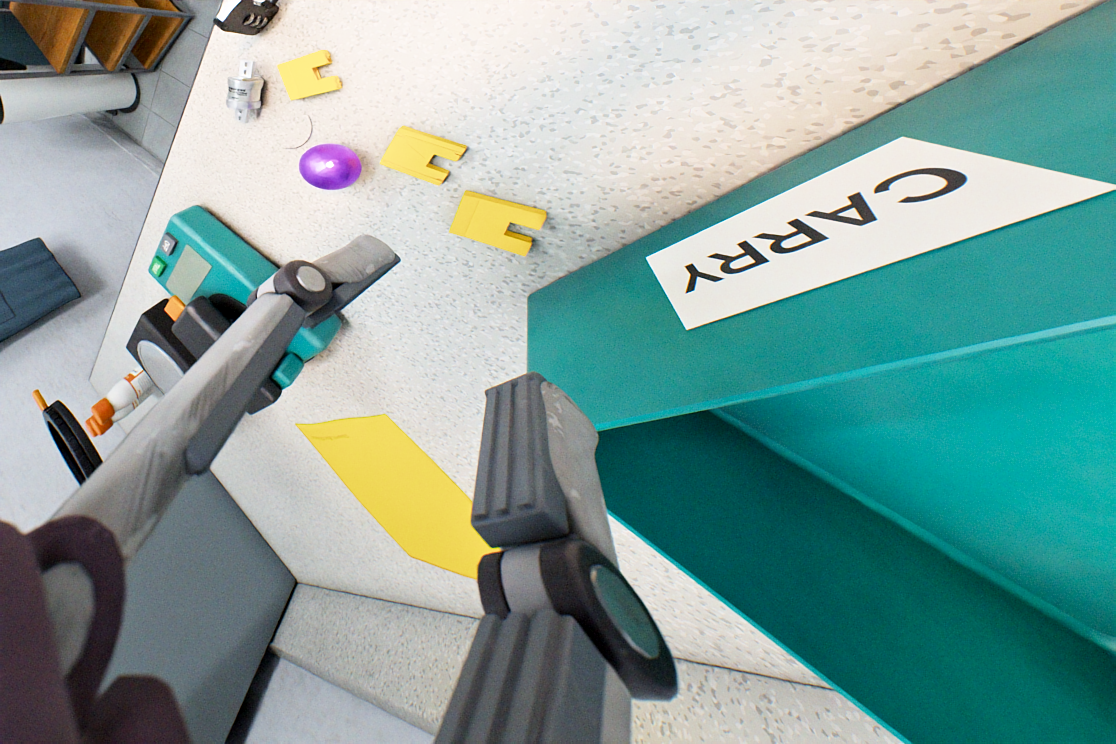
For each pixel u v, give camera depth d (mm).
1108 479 109
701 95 139
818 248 98
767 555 114
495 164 191
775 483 138
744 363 90
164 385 466
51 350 1008
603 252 173
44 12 1288
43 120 2031
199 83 319
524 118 177
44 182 1592
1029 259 67
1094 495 111
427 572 328
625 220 164
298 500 439
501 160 188
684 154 146
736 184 140
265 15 240
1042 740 93
